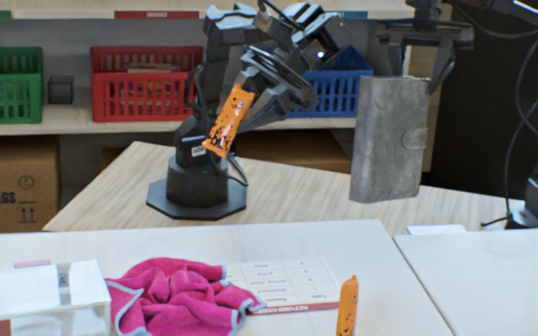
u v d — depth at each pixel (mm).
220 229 1549
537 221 1749
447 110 3602
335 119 3212
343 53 3448
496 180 3193
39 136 3274
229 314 1254
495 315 1351
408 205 1970
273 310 1332
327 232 1558
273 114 1374
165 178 2011
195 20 3364
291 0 3055
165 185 1979
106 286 1323
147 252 1467
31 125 3026
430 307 1362
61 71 3350
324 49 1440
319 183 2048
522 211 1785
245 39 1613
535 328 1325
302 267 1447
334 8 2998
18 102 2999
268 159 3292
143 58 3386
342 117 3226
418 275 1446
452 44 1454
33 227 3171
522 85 2986
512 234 1585
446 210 1958
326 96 3187
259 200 1957
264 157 3306
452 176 3572
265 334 1279
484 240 1560
